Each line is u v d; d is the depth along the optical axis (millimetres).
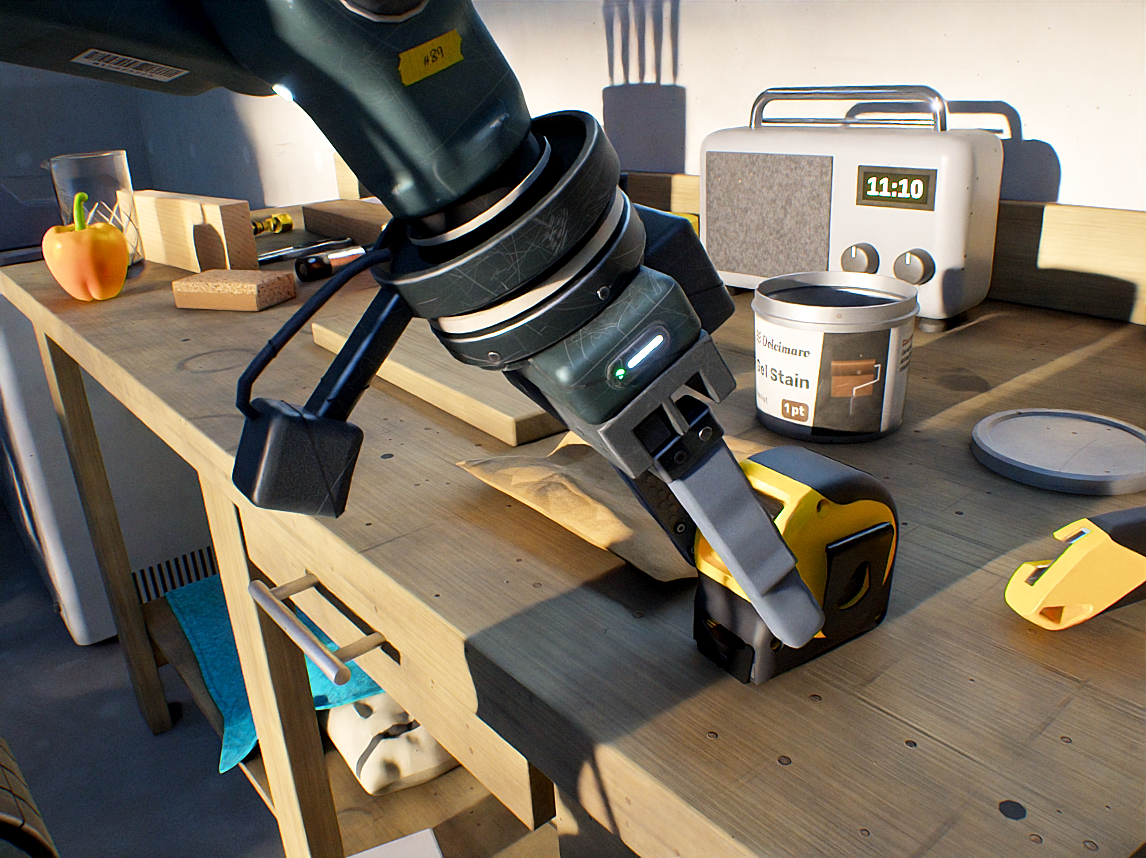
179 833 1427
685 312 224
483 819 1140
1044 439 495
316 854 917
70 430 1430
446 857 1085
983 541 411
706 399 604
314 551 473
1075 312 754
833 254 753
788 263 785
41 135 2588
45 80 2560
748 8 952
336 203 1391
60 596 1848
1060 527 419
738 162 793
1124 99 702
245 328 844
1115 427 506
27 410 1682
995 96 780
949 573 387
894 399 523
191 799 1497
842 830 260
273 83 204
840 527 316
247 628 843
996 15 760
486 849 1094
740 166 793
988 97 785
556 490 436
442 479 504
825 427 520
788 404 528
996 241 790
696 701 317
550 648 351
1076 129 736
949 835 255
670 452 241
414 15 189
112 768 1573
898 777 278
